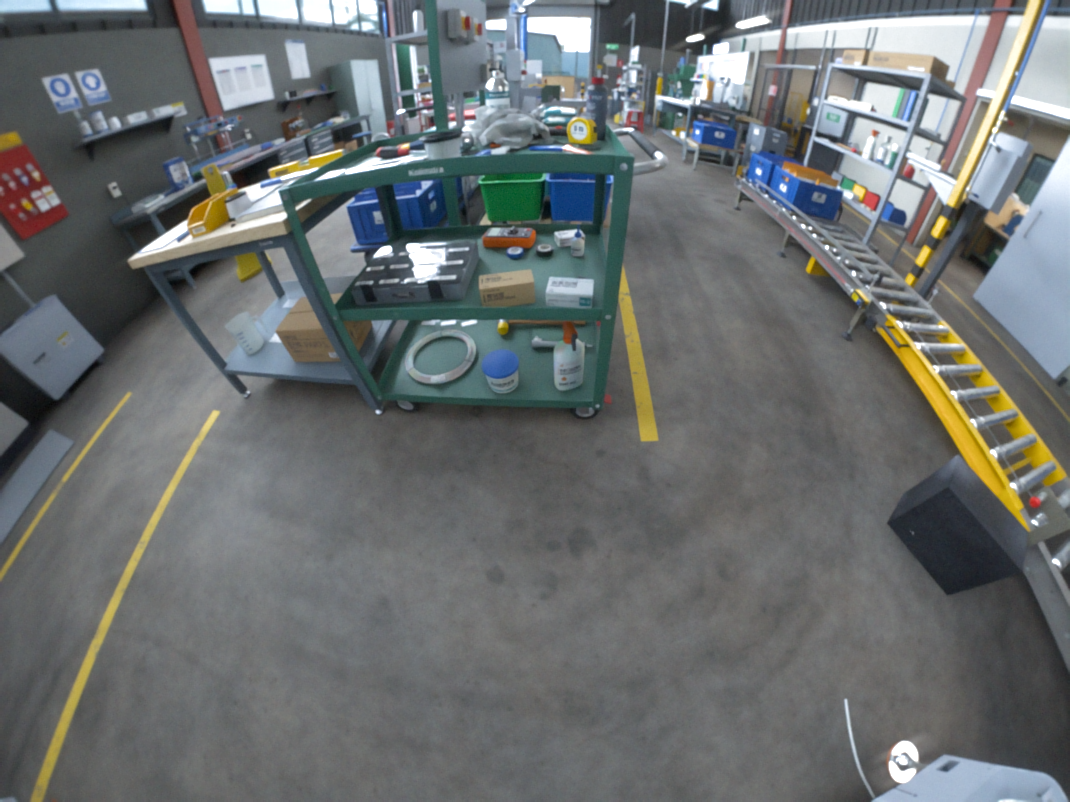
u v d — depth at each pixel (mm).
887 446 1024
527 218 1582
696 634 638
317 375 958
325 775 280
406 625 616
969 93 1688
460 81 1300
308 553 697
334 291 1267
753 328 1537
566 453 1046
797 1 3910
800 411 1174
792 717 432
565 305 819
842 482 934
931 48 1919
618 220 609
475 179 2680
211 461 823
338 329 778
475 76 1500
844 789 259
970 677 343
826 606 639
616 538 848
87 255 966
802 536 813
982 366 985
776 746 385
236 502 743
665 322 1535
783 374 1319
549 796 338
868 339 1532
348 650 530
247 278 1800
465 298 837
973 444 729
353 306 807
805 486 939
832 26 3360
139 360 1132
